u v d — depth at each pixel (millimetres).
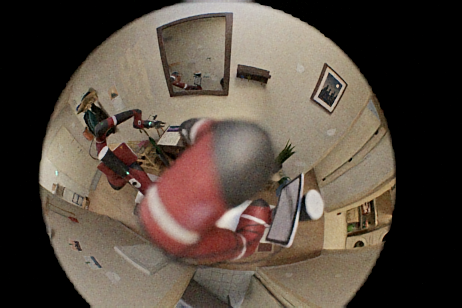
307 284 339
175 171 100
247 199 105
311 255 987
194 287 634
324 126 557
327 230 1134
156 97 710
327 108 383
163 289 346
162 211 91
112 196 1432
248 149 87
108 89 401
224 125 102
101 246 346
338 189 996
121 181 505
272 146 96
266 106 679
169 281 466
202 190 91
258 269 969
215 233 205
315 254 975
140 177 586
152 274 460
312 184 1590
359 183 487
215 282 957
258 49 255
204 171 91
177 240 97
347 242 766
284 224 268
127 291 160
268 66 359
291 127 768
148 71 422
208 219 99
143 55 244
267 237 328
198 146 105
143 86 559
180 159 110
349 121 291
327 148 743
